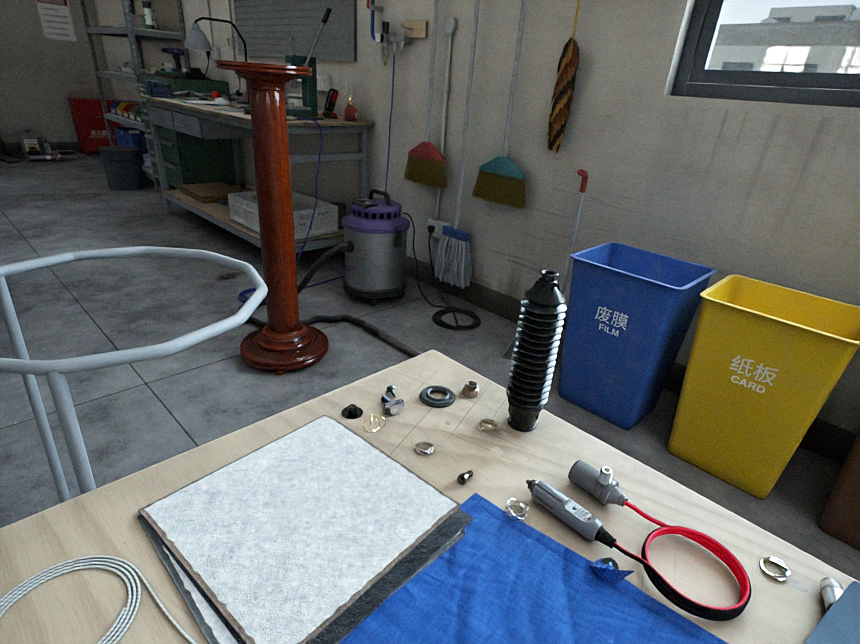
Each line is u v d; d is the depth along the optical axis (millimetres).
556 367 2208
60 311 2362
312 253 3374
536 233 2365
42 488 1402
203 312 2457
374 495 459
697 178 1819
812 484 1640
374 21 2739
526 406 546
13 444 1550
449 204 2708
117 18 5361
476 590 387
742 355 1454
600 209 2109
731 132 1708
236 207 3175
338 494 457
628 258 1918
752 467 1539
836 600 385
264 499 446
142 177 4692
